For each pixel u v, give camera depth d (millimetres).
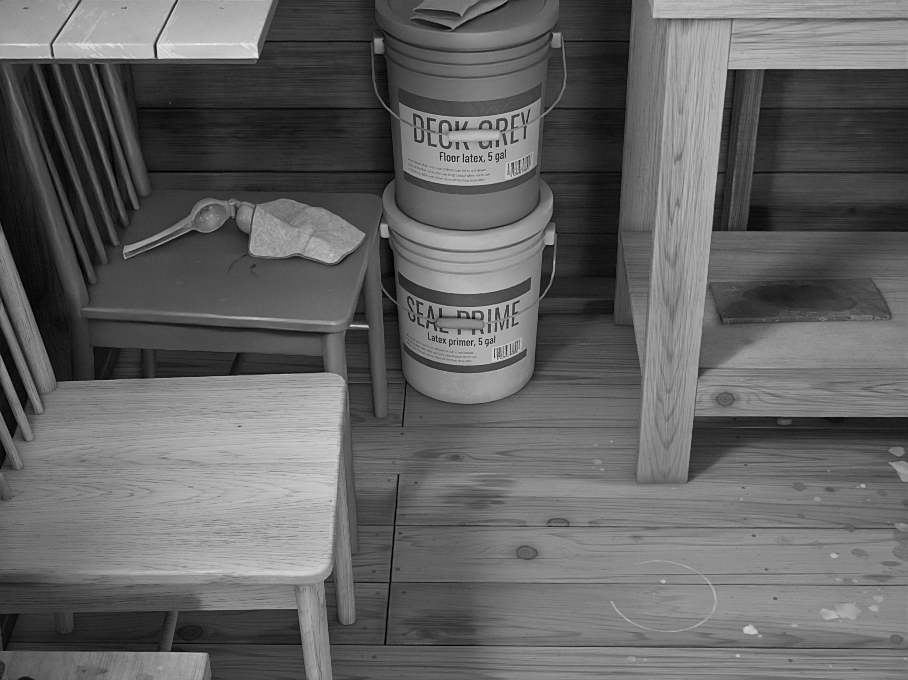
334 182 3042
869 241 2893
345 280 2316
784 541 2478
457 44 2408
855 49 2175
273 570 1747
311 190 3052
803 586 2386
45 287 2596
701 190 2303
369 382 2890
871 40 2167
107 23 1668
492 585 2394
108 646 2286
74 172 2279
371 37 2873
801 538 2486
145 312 2245
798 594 2370
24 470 1913
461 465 2664
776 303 2676
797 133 2964
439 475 2638
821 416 2528
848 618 2323
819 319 2642
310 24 2861
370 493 2598
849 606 2346
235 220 2487
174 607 1794
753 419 2775
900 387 2493
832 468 2647
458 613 2340
